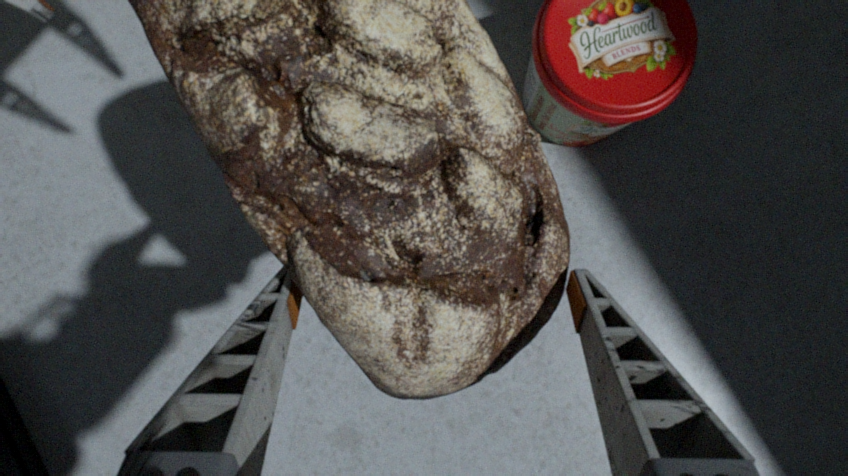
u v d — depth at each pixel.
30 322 0.455
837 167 0.468
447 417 0.447
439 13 0.146
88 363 0.452
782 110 0.473
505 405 0.448
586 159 0.469
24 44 0.480
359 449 0.445
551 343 0.453
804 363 0.452
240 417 0.112
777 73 0.477
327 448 0.445
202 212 0.465
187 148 0.470
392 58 0.130
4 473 0.405
